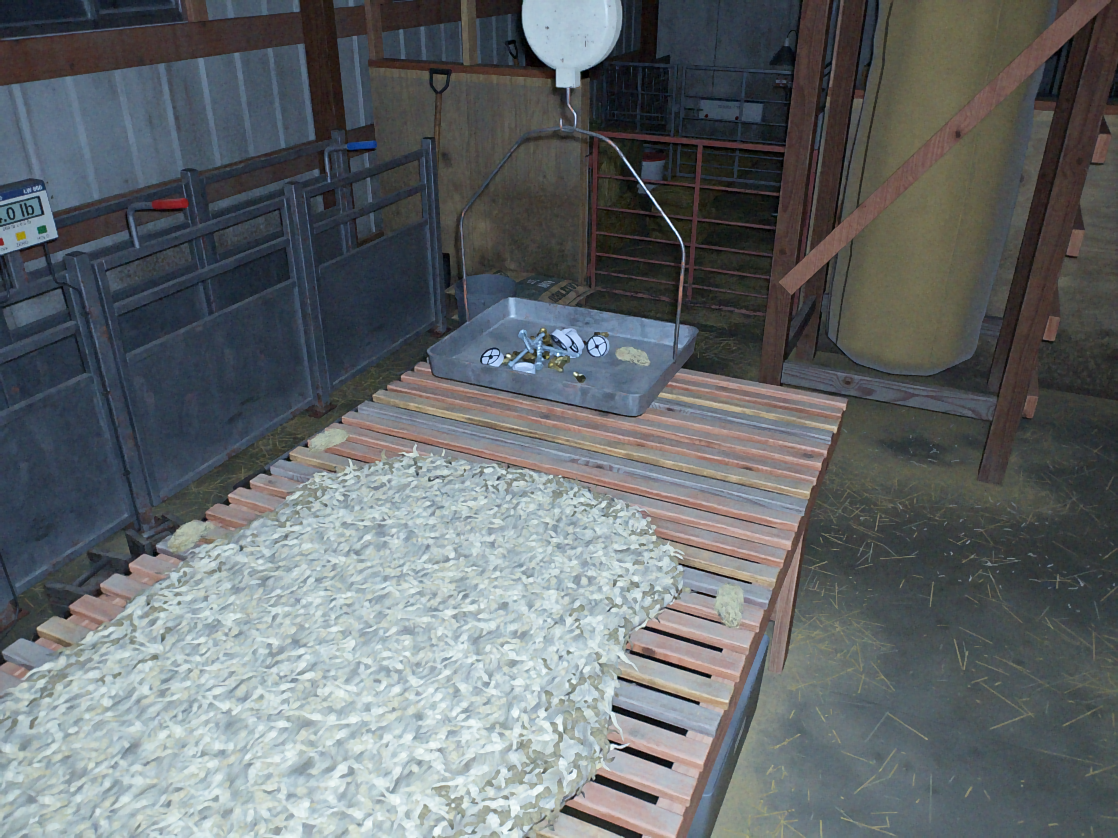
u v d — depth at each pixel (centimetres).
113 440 297.8
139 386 304.9
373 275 414.6
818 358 452.3
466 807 114.6
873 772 227.3
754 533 173.2
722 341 471.0
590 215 495.9
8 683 137.9
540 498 177.5
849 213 359.3
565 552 162.4
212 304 397.2
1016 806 218.5
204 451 338.7
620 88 794.4
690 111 911.5
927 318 350.9
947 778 225.7
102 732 125.0
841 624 276.5
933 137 303.1
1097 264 390.9
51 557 286.6
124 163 375.9
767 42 854.2
